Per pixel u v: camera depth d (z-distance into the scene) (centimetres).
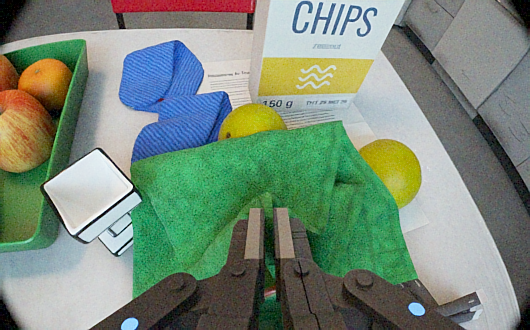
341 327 5.6
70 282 18.8
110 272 19.8
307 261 8.4
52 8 171.7
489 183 132.9
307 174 20.1
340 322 5.7
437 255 24.6
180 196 19.6
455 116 160.9
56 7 172.7
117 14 69.4
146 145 25.2
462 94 167.9
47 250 19.8
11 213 20.5
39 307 17.3
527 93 117.4
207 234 20.3
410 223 26.1
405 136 33.3
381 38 25.4
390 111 35.6
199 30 40.1
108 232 20.2
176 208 19.7
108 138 26.7
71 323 17.3
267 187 20.3
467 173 134.3
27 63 28.1
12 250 17.8
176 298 7.1
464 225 27.0
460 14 151.5
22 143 19.8
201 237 20.2
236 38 40.1
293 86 28.9
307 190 20.2
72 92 24.6
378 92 37.6
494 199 127.2
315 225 19.1
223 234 15.4
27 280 18.1
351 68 28.2
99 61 33.2
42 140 21.6
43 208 17.4
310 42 24.4
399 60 187.7
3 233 19.4
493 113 140.5
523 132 122.7
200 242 20.1
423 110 158.2
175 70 33.3
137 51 31.8
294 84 28.6
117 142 26.6
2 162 19.7
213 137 27.8
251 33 41.5
